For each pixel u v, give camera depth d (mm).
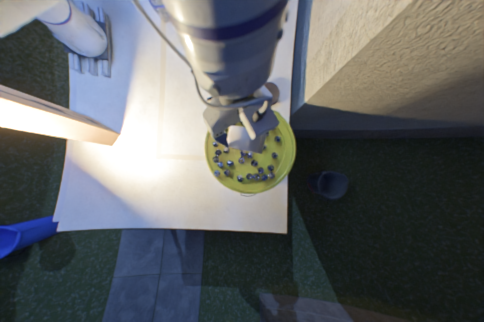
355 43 567
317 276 1636
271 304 1509
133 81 861
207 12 87
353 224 1670
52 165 1702
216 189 824
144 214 815
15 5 122
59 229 811
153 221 812
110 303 1616
